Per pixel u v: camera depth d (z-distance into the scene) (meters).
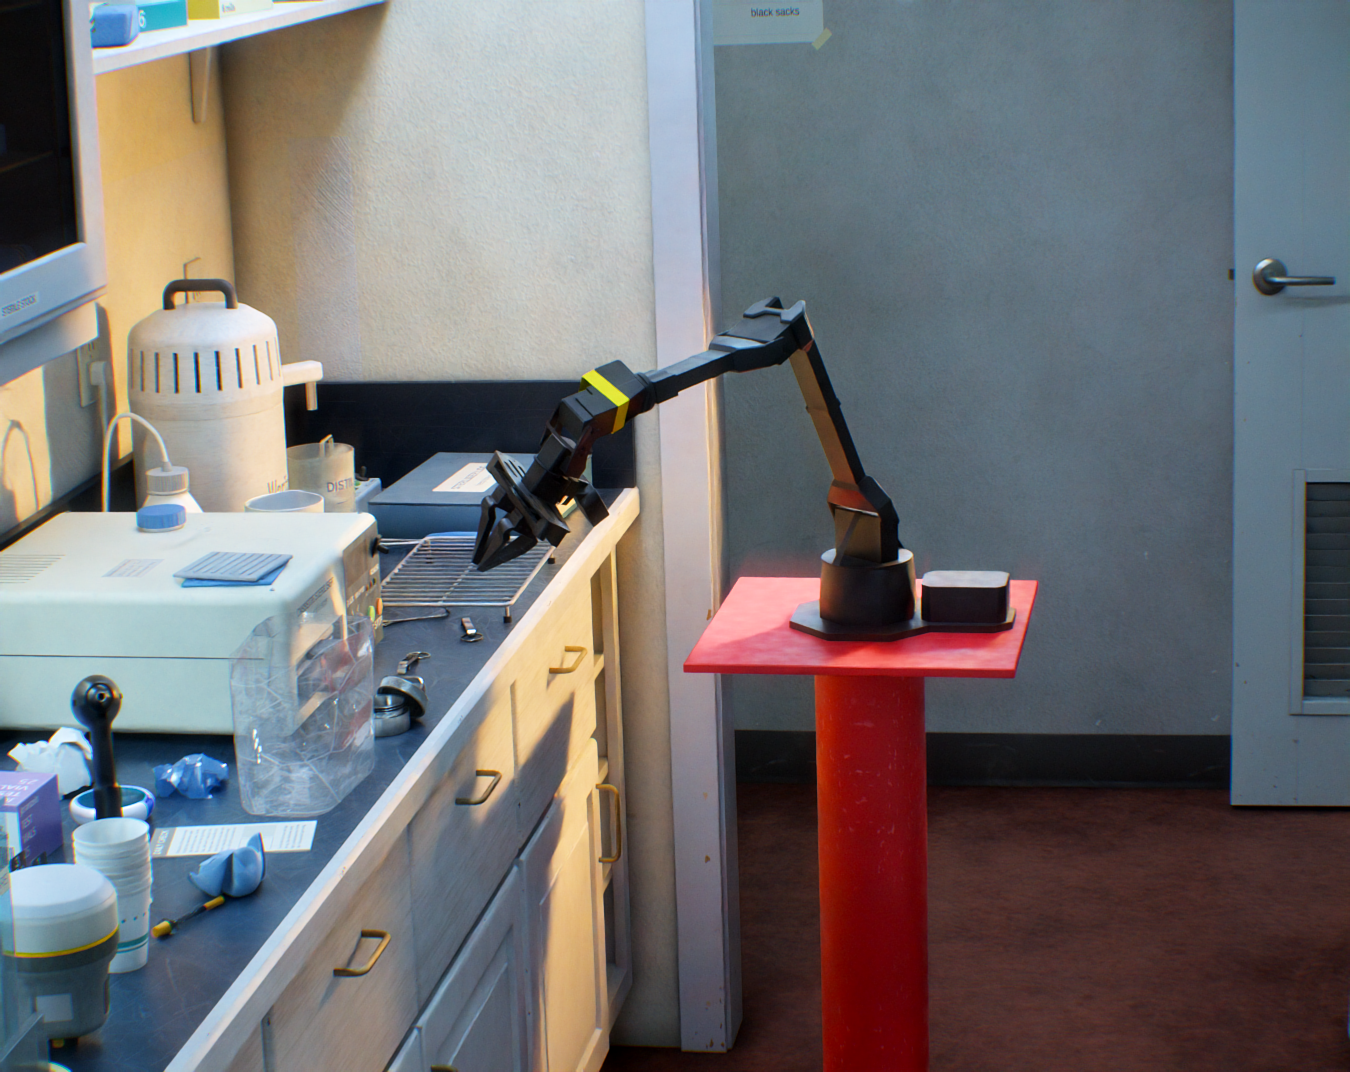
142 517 3.503
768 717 5.886
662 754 4.542
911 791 3.852
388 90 4.394
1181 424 5.618
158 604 3.221
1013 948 4.988
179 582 3.261
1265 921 5.052
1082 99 5.520
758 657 3.709
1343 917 5.051
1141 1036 4.601
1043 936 5.035
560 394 4.428
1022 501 5.704
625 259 4.387
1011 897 5.224
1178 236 5.543
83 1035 2.468
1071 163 5.549
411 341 4.471
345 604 3.427
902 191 5.616
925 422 5.704
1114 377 5.621
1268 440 5.457
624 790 4.559
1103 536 5.690
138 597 3.226
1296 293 5.391
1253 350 5.427
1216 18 5.444
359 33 4.383
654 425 4.433
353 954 2.962
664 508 4.440
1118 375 5.619
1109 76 5.502
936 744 5.835
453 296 4.445
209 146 4.373
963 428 5.693
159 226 4.156
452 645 3.624
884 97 5.584
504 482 3.522
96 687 2.796
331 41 4.393
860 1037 3.908
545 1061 3.903
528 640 3.687
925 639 3.758
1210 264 5.543
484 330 4.448
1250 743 5.586
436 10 4.356
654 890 4.592
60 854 2.920
